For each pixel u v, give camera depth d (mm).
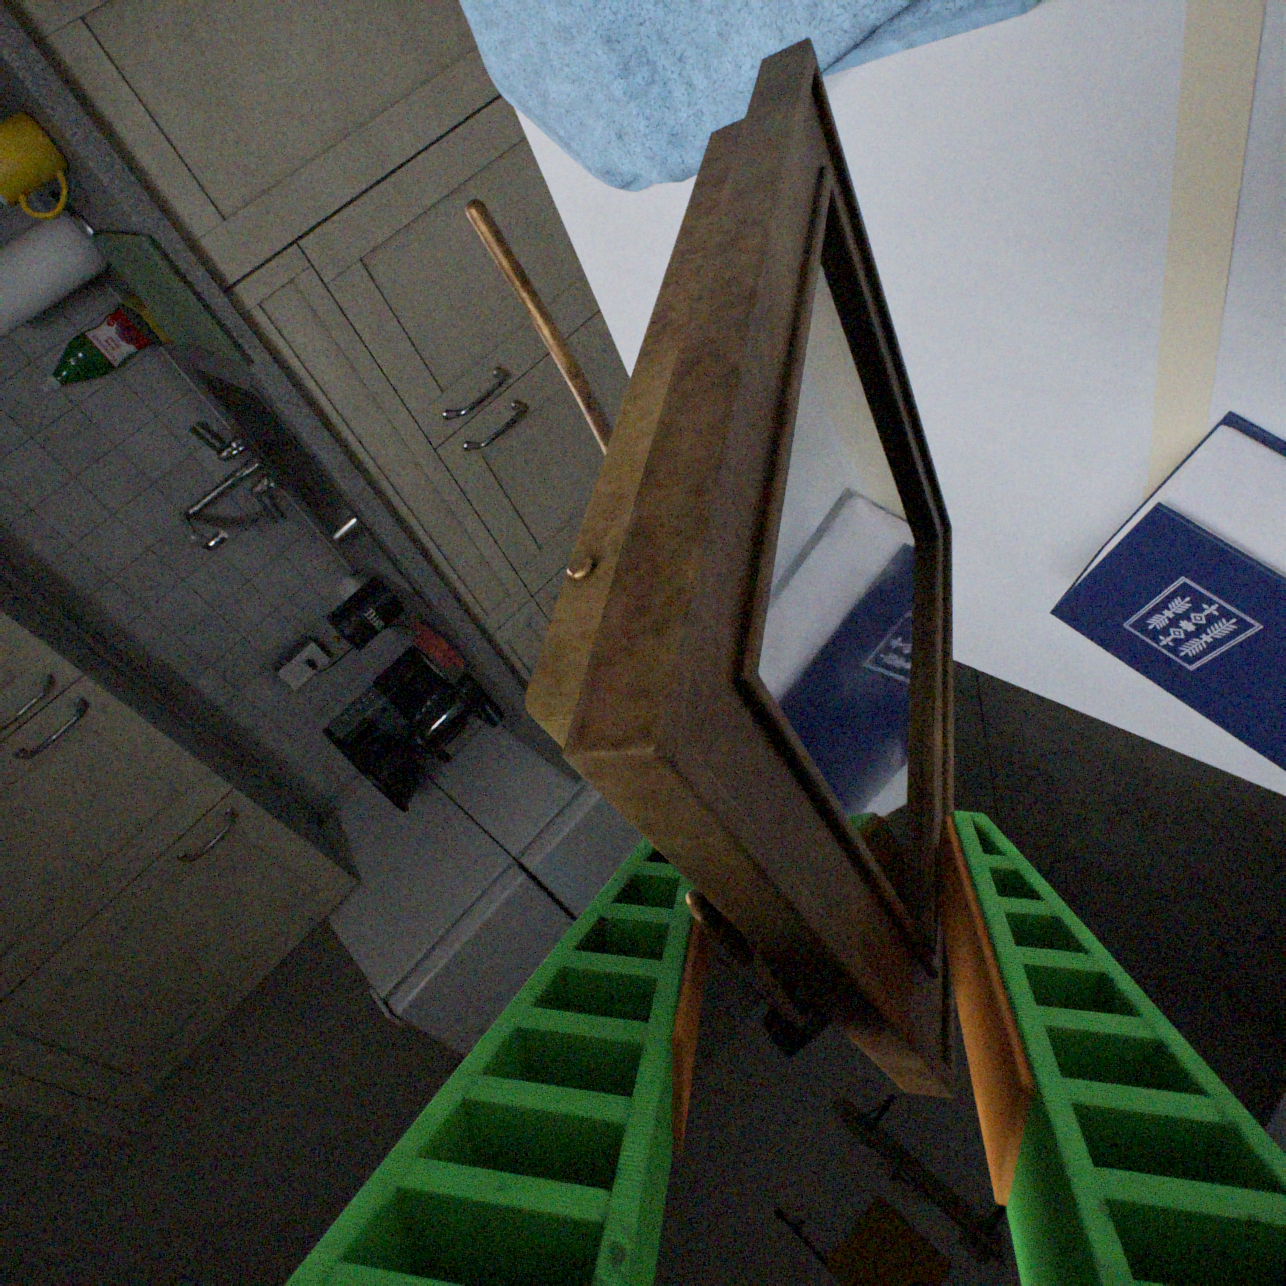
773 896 63
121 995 1836
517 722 2026
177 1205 2539
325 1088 2758
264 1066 2563
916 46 345
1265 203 304
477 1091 72
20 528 1673
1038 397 432
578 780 2076
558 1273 65
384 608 1922
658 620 54
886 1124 4028
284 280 1295
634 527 61
